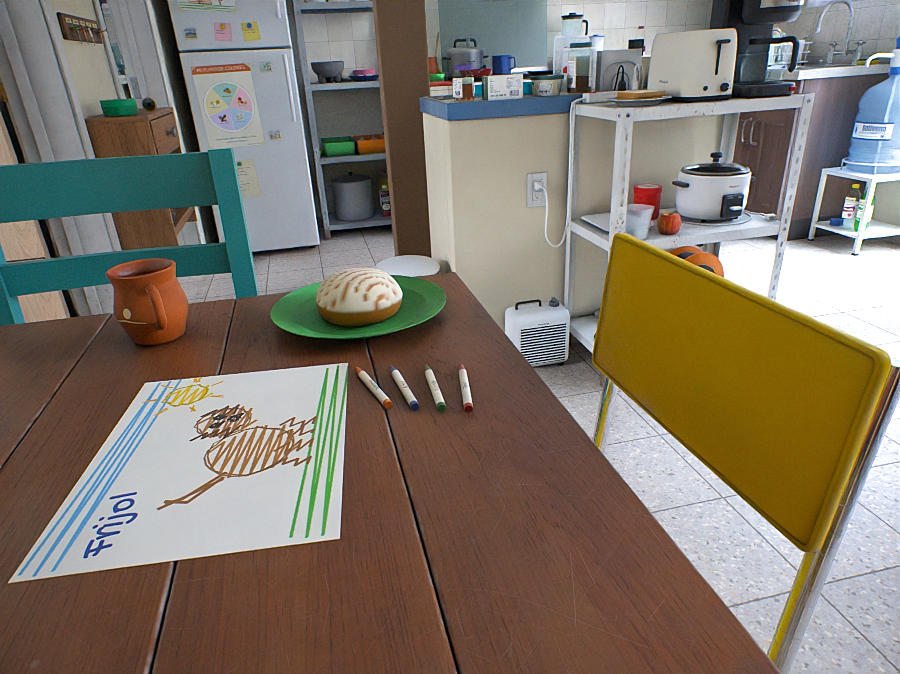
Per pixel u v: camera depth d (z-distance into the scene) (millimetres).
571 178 2129
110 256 980
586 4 4272
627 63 2077
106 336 786
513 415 568
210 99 3370
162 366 698
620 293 788
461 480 484
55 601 393
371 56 4085
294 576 402
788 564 1371
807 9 3797
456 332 746
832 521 531
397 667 338
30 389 662
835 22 3620
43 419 602
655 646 343
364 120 4231
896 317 2537
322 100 4120
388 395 613
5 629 376
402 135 2685
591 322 2336
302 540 431
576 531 427
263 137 3506
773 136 3434
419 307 810
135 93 3121
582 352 2377
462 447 525
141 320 722
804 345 517
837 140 3387
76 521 462
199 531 445
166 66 3297
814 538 522
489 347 703
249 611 378
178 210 2412
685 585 380
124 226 2023
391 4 2476
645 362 738
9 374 698
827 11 3663
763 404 561
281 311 791
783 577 1338
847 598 1282
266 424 573
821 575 551
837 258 3248
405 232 2859
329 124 4189
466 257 2200
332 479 492
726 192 2009
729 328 598
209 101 3373
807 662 1155
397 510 456
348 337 696
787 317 539
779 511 555
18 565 424
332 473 500
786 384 535
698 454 661
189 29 3219
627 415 1953
